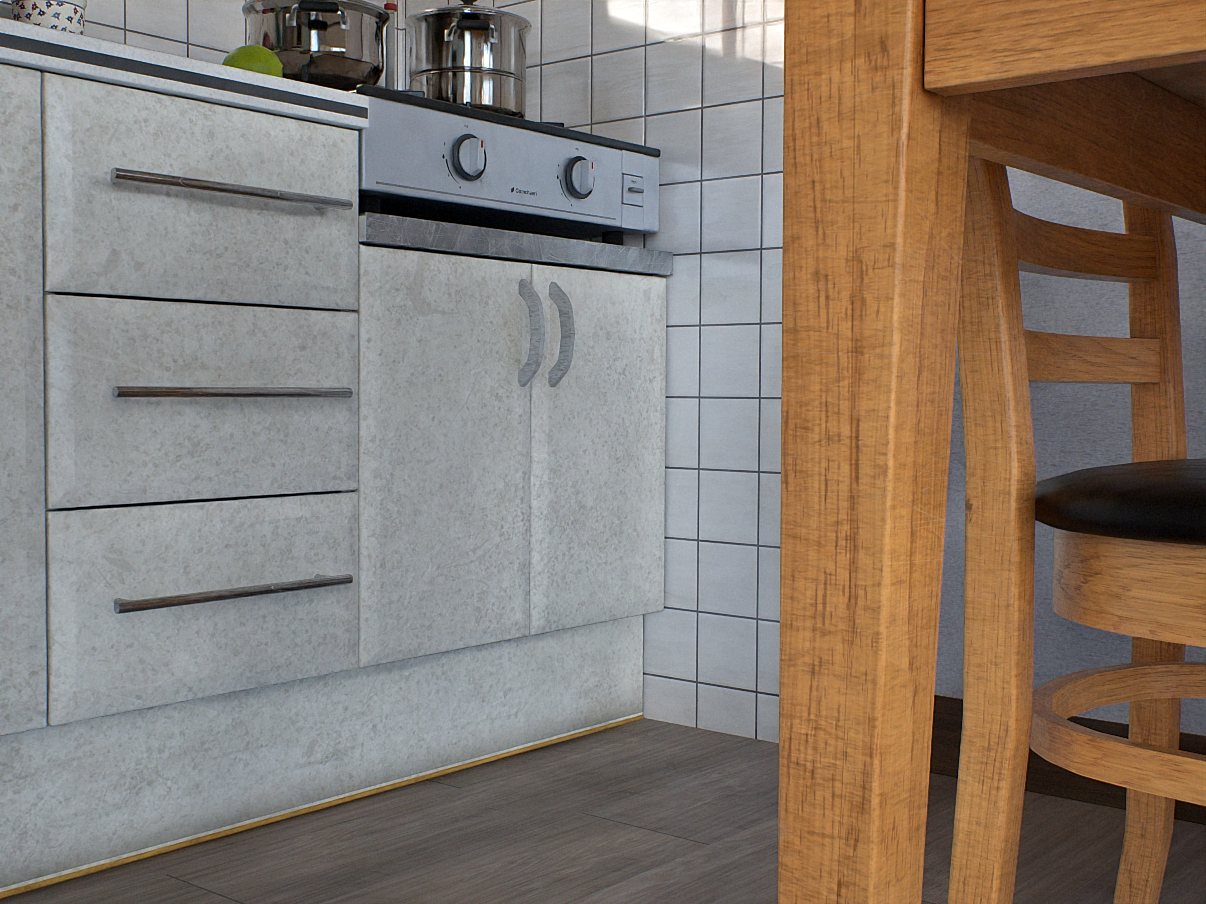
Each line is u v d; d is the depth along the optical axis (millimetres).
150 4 2137
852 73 620
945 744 1891
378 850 1572
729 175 2091
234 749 1629
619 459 2077
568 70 2280
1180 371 1171
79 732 1479
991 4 587
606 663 2143
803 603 644
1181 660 1175
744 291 2080
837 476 631
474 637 1860
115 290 1448
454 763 1901
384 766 1806
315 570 1651
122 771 1519
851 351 625
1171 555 828
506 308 1884
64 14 1902
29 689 1385
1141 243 1155
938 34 603
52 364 1398
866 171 617
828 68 628
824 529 636
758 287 2064
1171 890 1461
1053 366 1057
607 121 2233
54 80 1389
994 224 880
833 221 628
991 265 882
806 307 638
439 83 2092
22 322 1368
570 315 1926
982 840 896
